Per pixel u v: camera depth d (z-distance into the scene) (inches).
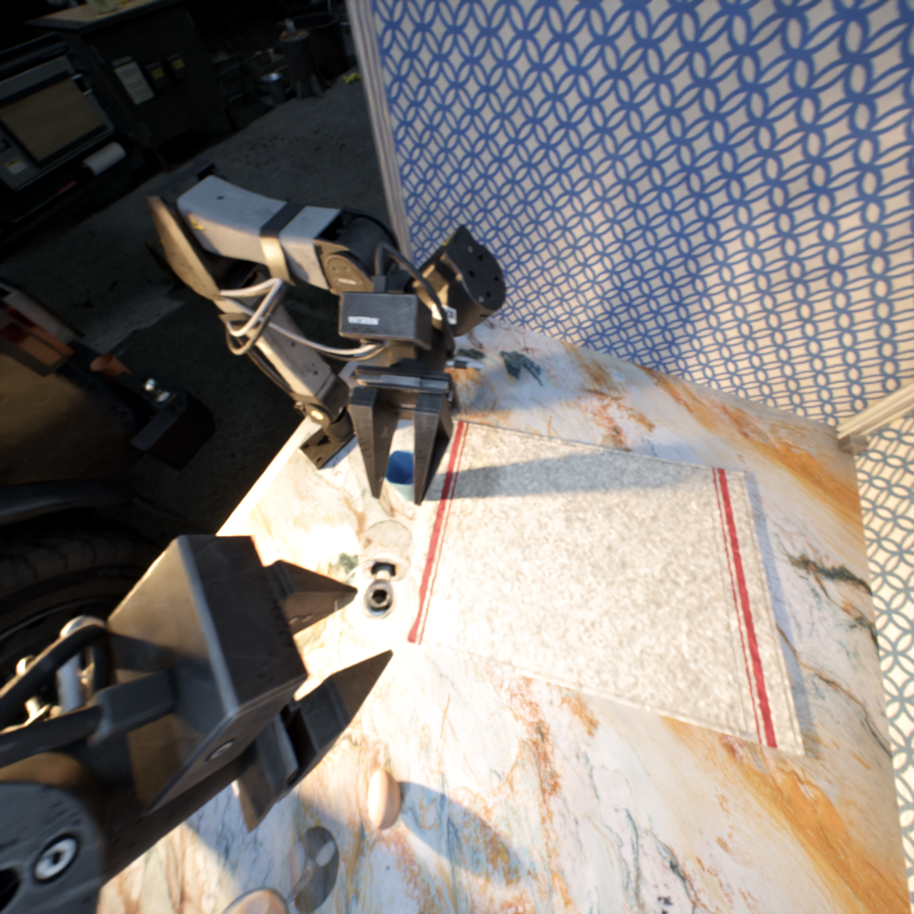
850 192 17.28
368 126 149.84
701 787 17.38
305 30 167.72
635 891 15.81
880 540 21.82
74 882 3.01
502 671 20.19
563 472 26.02
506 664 20.21
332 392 24.03
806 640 20.20
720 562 22.37
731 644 20.15
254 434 73.18
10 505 33.51
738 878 15.85
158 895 16.48
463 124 22.82
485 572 22.78
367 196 120.17
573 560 22.88
